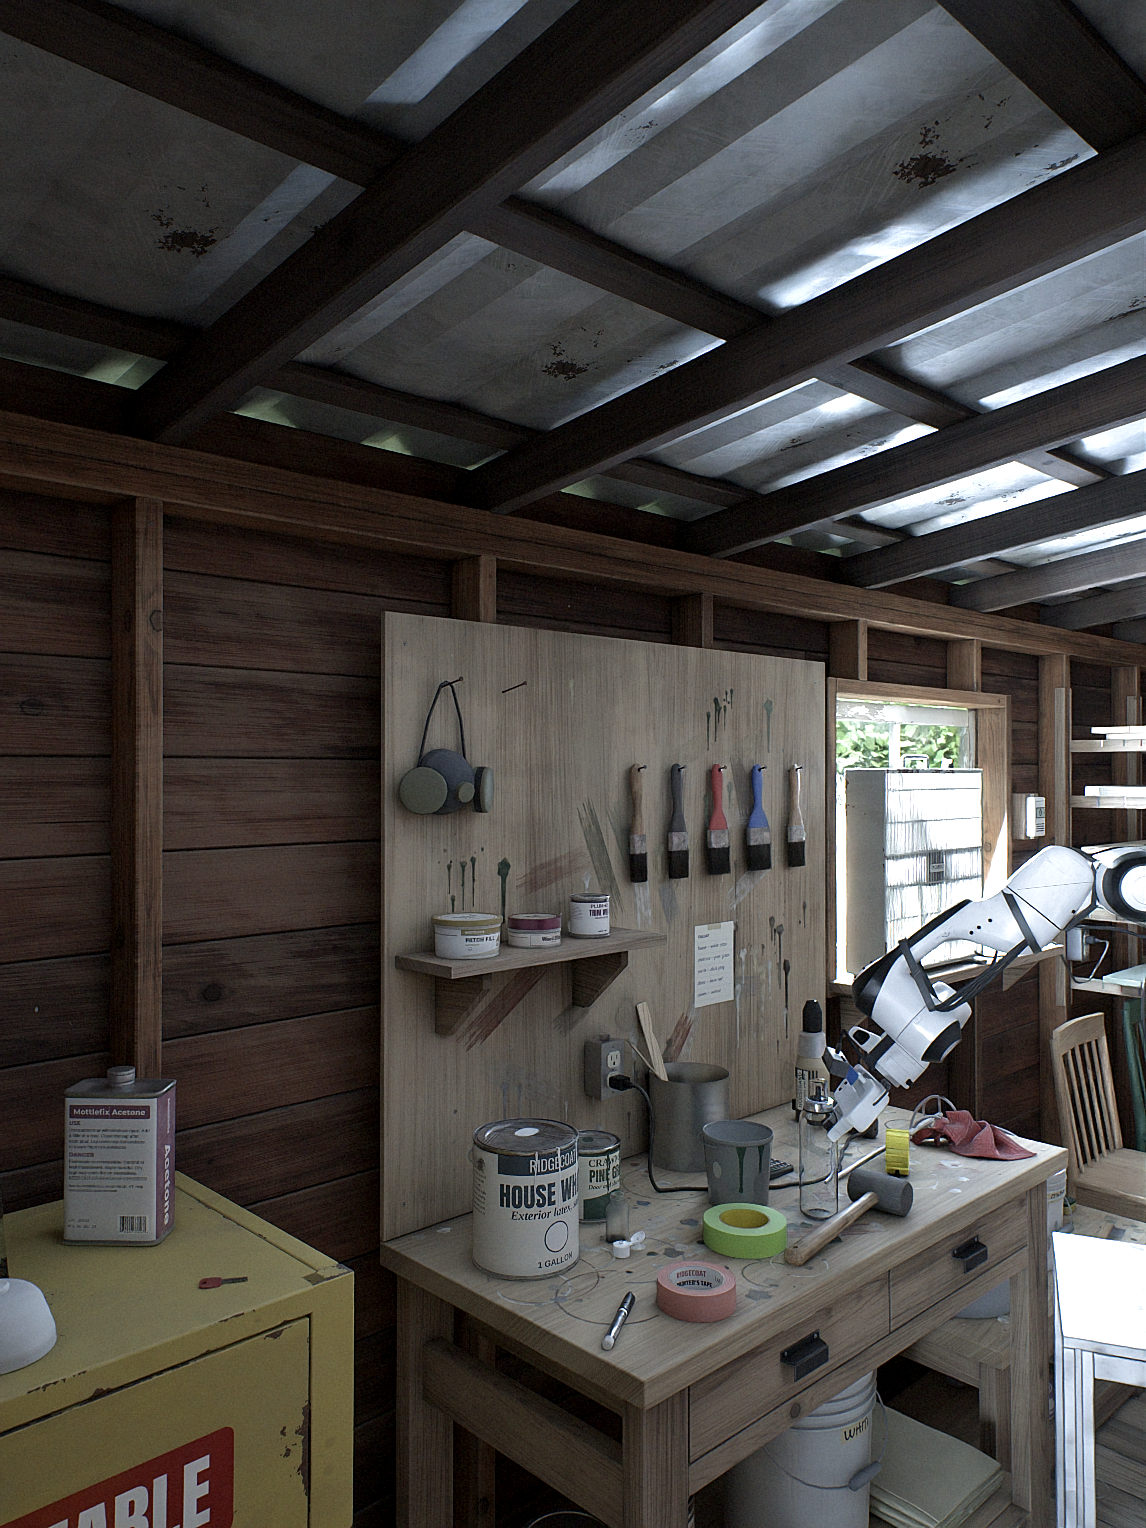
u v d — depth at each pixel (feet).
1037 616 12.286
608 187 4.229
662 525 8.056
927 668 10.645
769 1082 8.349
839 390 6.218
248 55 3.376
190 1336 3.744
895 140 4.121
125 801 5.214
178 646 5.574
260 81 3.447
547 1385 7.252
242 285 4.692
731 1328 5.087
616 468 6.886
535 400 5.967
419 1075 6.156
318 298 4.147
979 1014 10.712
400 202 3.778
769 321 5.142
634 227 4.438
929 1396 9.332
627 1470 4.851
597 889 7.112
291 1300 4.000
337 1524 4.129
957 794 9.663
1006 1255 7.104
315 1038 6.089
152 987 5.174
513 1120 6.051
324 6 3.216
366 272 3.931
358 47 3.379
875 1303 6.050
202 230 4.224
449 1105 6.297
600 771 7.135
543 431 6.436
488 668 6.504
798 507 7.416
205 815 5.667
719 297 4.973
